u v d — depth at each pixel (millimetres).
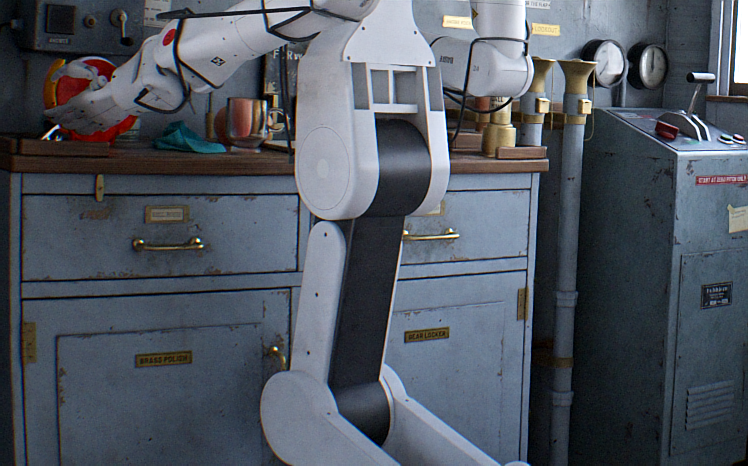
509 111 2730
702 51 3654
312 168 2009
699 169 3219
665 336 3142
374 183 1976
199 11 2609
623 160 3271
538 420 3316
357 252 2025
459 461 2011
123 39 2305
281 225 2276
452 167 2548
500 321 2657
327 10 1764
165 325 2094
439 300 2544
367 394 2073
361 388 2072
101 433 1986
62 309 1950
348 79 1974
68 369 1948
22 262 1901
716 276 3266
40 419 1907
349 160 1957
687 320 3185
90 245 1994
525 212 2715
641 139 3238
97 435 1980
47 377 1922
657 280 3172
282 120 2743
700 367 3224
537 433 3313
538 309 3319
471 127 3142
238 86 2679
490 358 2636
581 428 3299
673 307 3153
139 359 2047
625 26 3553
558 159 3372
